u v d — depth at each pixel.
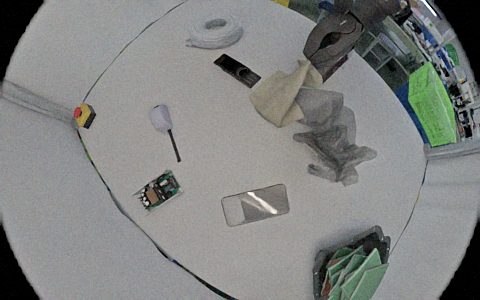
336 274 0.272
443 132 0.532
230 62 0.395
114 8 0.248
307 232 0.360
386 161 0.375
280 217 0.367
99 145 0.394
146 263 0.280
